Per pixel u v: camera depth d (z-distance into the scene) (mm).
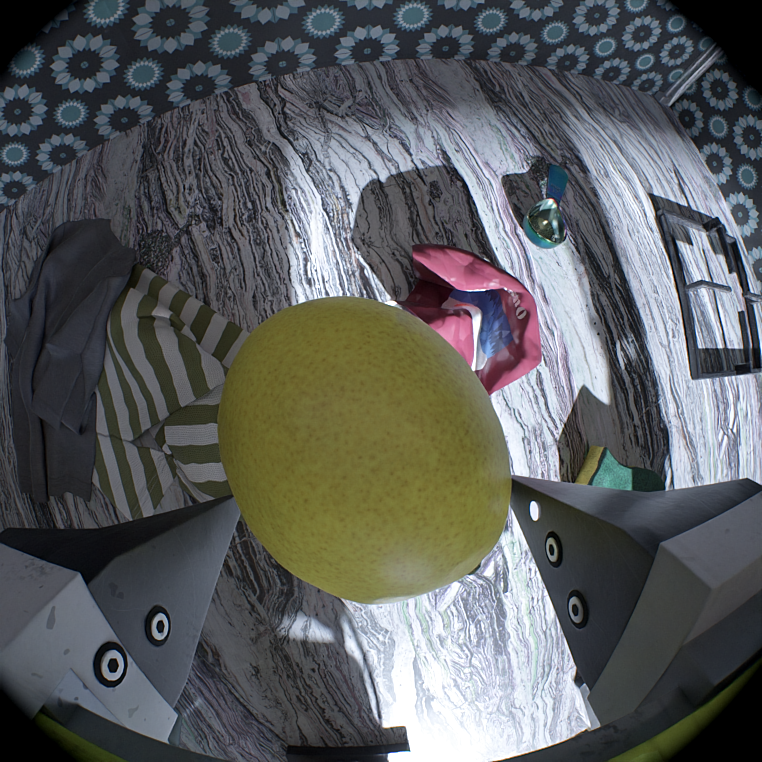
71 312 244
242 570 258
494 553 270
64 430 245
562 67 322
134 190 280
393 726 248
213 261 278
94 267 248
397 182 293
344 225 286
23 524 243
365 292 282
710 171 337
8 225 268
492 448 72
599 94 329
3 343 258
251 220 283
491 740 249
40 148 228
